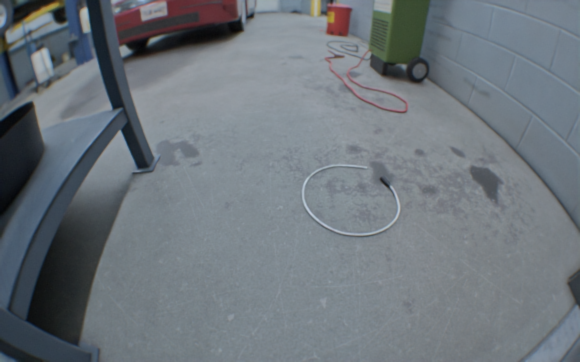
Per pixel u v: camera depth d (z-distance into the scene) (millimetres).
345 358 299
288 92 1057
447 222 510
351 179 622
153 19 1773
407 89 1186
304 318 355
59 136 393
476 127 912
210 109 925
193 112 909
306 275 419
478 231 483
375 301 376
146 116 902
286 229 499
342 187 599
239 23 2536
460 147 769
